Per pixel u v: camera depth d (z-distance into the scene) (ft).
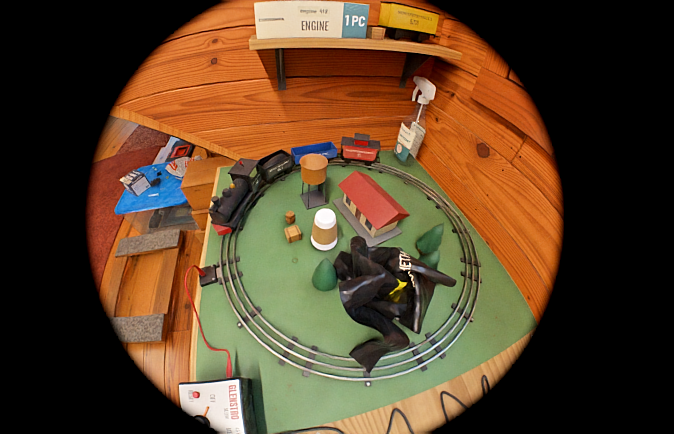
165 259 3.832
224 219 1.564
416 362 1.166
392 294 1.429
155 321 2.982
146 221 4.849
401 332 1.128
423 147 2.502
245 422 0.784
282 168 2.121
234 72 1.741
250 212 1.927
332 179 2.296
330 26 1.322
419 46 1.468
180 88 1.715
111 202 5.223
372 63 1.943
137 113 1.728
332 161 2.479
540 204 1.271
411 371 1.133
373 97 2.215
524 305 1.380
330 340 1.248
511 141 1.422
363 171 2.415
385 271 1.207
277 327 1.286
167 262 3.792
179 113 1.865
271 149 2.417
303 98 2.069
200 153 5.803
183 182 3.342
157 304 3.244
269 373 1.111
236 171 1.761
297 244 1.711
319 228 1.465
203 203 3.631
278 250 1.666
